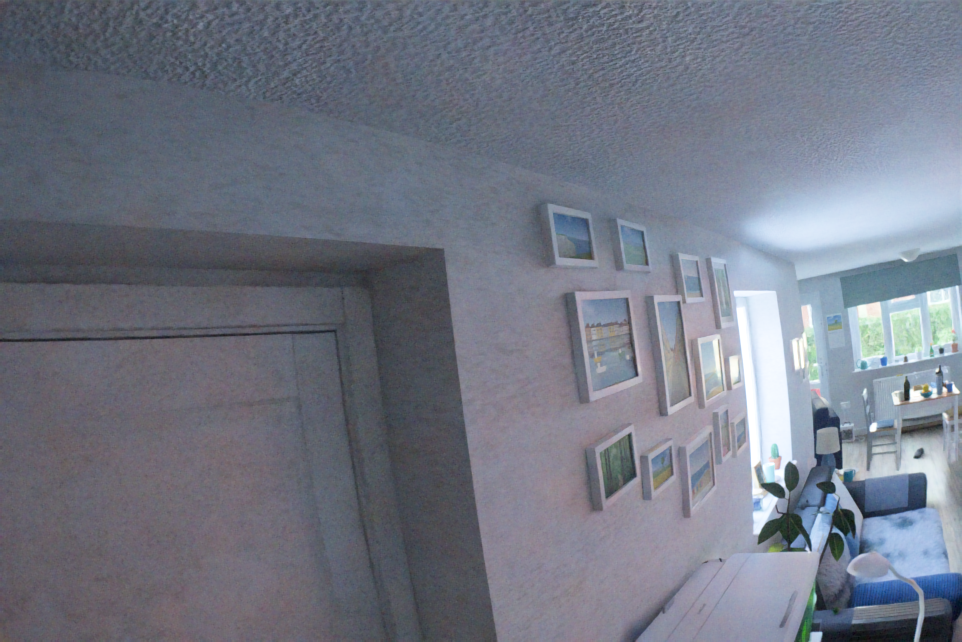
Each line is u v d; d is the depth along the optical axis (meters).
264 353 0.769
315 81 0.589
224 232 0.551
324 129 0.681
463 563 0.797
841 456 4.425
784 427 2.920
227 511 0.664
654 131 0.900
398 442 0.890
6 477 0.416
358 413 0.866
